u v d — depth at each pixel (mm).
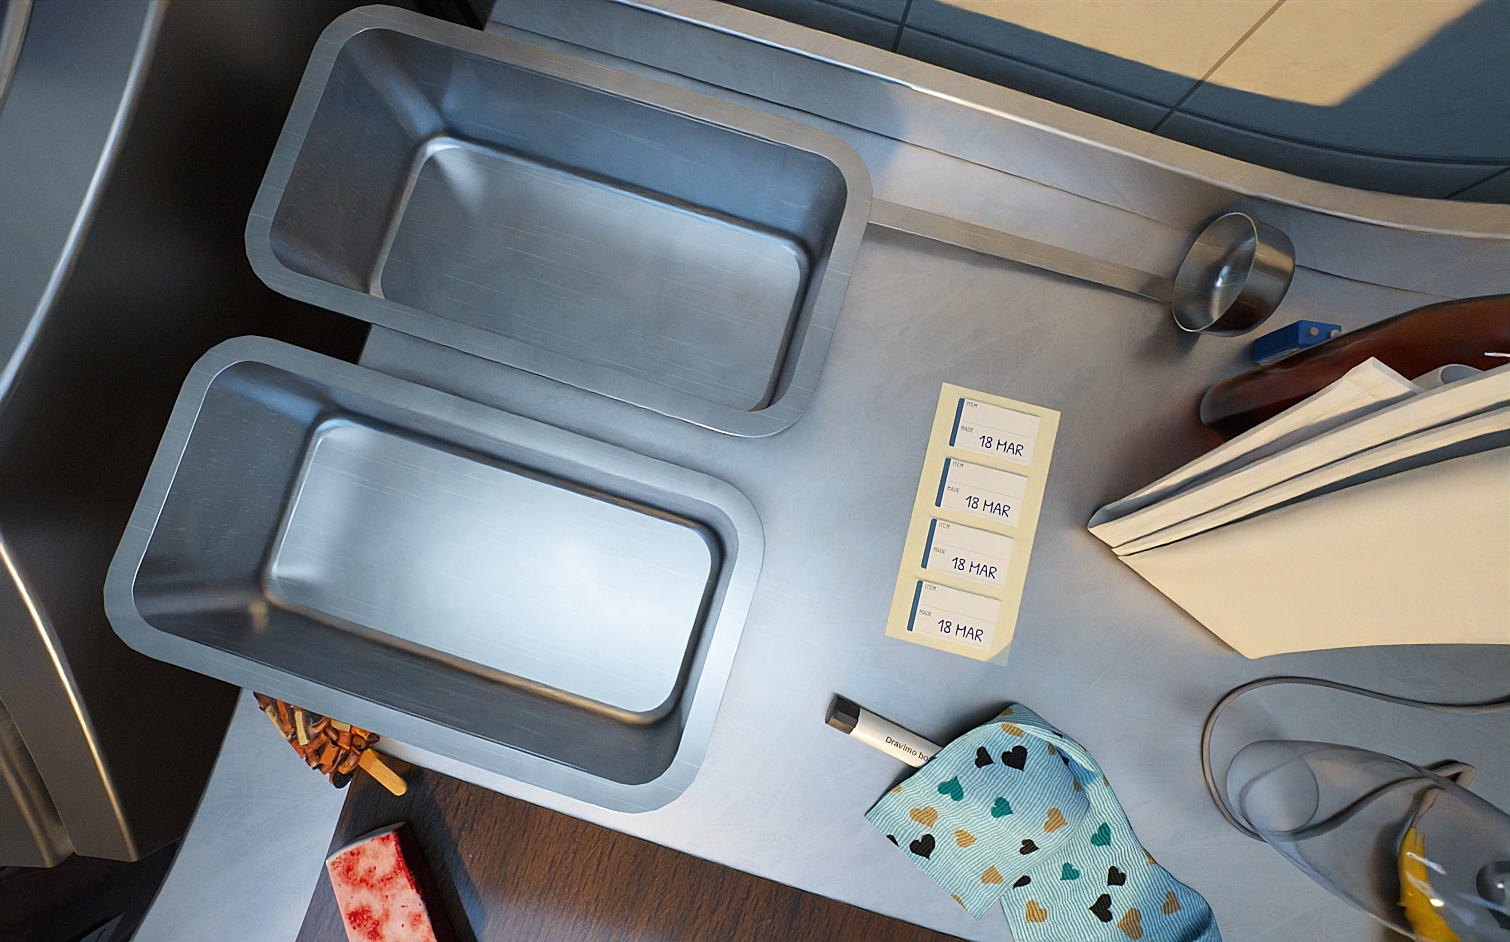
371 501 503
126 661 486
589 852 483
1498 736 496
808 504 507
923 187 529
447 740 393
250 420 448
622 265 520
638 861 482
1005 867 477
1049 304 521
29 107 382
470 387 513
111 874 1130
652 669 494
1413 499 320
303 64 478
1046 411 513
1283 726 495
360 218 491
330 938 476
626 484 435
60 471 403
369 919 455
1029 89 564
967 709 494
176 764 566
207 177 433
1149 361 518
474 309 517
